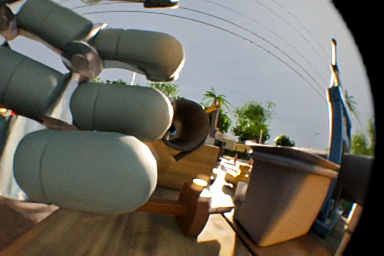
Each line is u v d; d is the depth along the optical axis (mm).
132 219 155
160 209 148
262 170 143
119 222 142
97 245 95
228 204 166
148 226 147
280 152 107
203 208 134
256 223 119
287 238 82
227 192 322
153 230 140
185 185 179
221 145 1011
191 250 108
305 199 79
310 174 77
